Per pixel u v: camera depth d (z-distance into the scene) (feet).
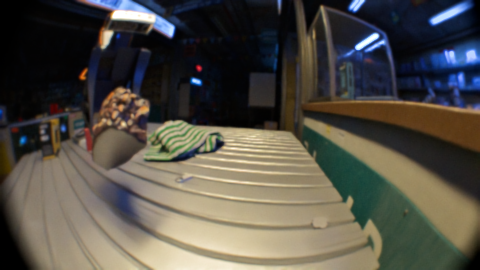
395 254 0.167
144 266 0.221
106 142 0.324
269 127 8.506
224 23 9.115
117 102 0.359
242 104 32.748
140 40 9.323
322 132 1.912
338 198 0.658
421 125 0.260
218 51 13.403
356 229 0.398
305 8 4.840
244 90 32.285
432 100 1.842
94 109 0.474
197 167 1.029
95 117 4.186
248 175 0.963
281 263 0.346
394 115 0.483
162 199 0.600
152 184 0.710
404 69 5.264
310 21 6.723
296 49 7.736
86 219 0.209
